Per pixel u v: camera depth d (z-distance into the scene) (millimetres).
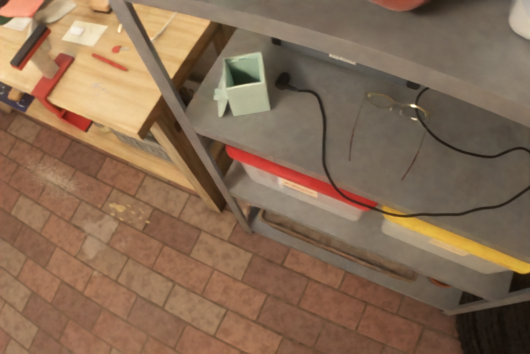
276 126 795
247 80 815
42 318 1610
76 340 1562
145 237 1708
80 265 1689
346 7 408
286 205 1152
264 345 1493
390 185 725
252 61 760
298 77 833
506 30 379
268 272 1600
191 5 446
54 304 1631
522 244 654
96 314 1599
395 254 1066
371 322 1483
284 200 1158
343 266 1480
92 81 946
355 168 744
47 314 1615
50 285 1666
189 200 1753
